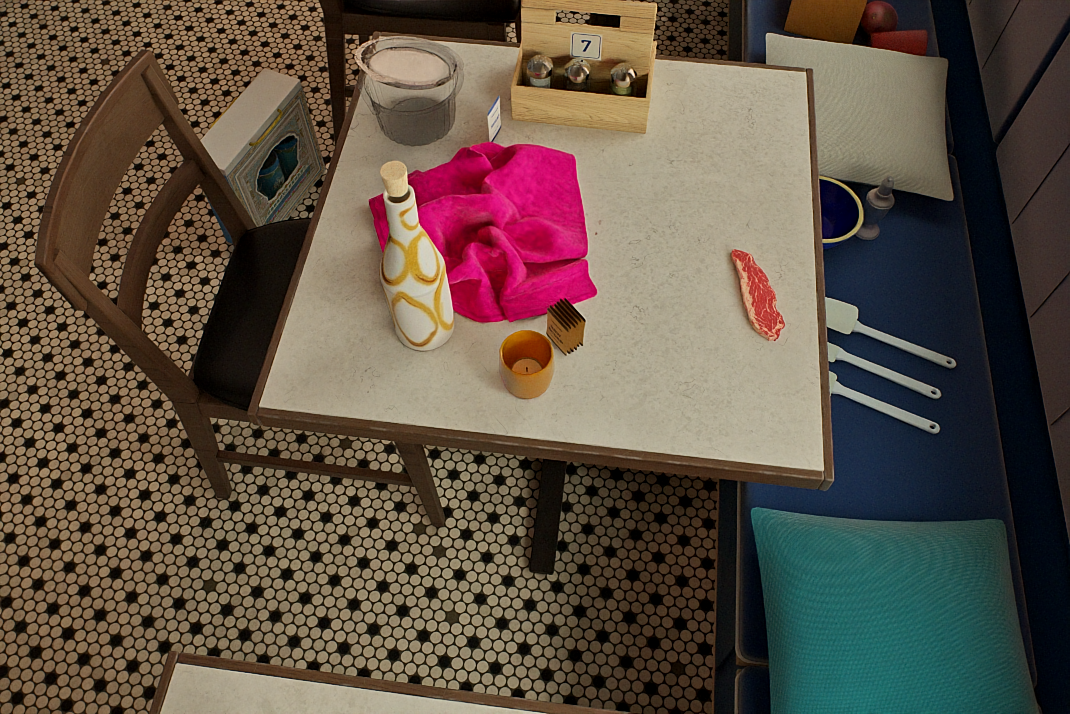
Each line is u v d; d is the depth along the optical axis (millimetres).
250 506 1802
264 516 1791
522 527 1778
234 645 1659
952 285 1511
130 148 1331
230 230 1611
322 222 1225
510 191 1219
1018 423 1437
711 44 2518
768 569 1200
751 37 1841
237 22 2571
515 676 1630
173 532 1774
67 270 1159
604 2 1201
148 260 1388
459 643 1661
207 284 2088
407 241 962
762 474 1035
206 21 2574
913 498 1312
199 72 2463
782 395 1084
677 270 1182
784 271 1181
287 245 1575
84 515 1792
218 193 1527
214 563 1741
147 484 1827
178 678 913
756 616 1223
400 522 1784
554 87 1339
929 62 1697
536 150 1230
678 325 1137
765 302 1143
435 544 1760
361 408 1076
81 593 1710
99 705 1604
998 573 1181
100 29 2559
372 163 1282
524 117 1317
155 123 1372
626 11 1207
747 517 1302
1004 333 1526
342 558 1746
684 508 1799
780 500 1311
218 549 1755
